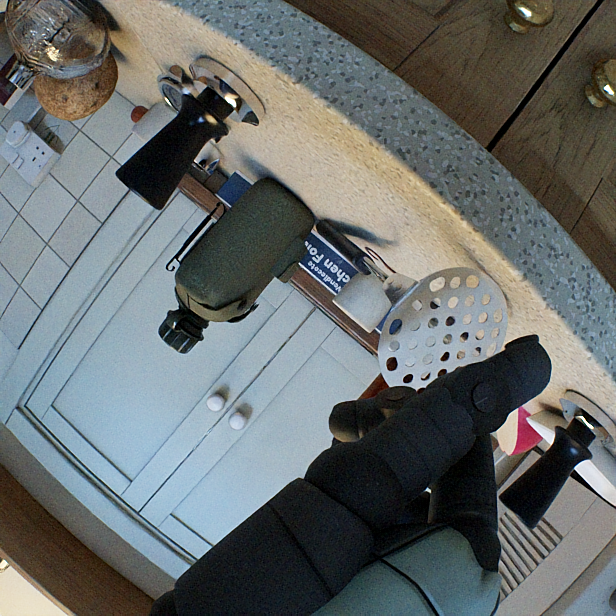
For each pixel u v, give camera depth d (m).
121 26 0.292
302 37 0.194
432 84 0.230
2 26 0.806
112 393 0.844
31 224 0.819
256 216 0.442
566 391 0.282
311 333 0.822
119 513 0.825
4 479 0.811
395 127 0.194
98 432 0.848
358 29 0.230
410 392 0.139
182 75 0.321
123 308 0.838
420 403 0.093
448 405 0.091
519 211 0.194
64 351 0.836
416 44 0.229
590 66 0.225
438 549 0.073
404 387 0.143
